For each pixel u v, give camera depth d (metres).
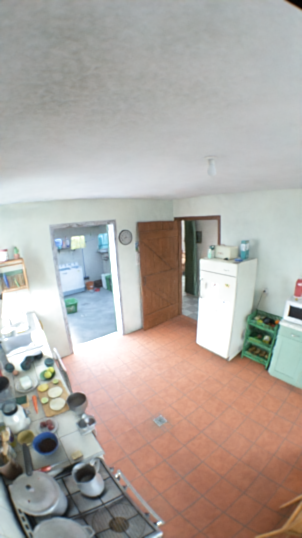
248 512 0.789
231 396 2.134
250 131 0.725
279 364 2.168
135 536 0.442
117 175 1.631
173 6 0.148
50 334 2.973
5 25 0.125
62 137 0.771
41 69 0.317
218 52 0.281
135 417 2.004
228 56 0.288
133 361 3.002
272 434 1.494
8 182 1.336
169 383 2.495
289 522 0.381
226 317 2.586
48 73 0.341
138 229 3.354
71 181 1.675
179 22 0.197
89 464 0.698
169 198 3.573
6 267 2.454
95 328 4.078
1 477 0.623
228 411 1.928
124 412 2.080
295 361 1.978
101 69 0.365
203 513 0.900
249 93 0.437
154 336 3.667
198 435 1.697
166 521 0.879
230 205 2.848
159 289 3.890
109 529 0.478
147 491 1.175
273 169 1.312
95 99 0.512
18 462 0.749
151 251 3.598
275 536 0.405
